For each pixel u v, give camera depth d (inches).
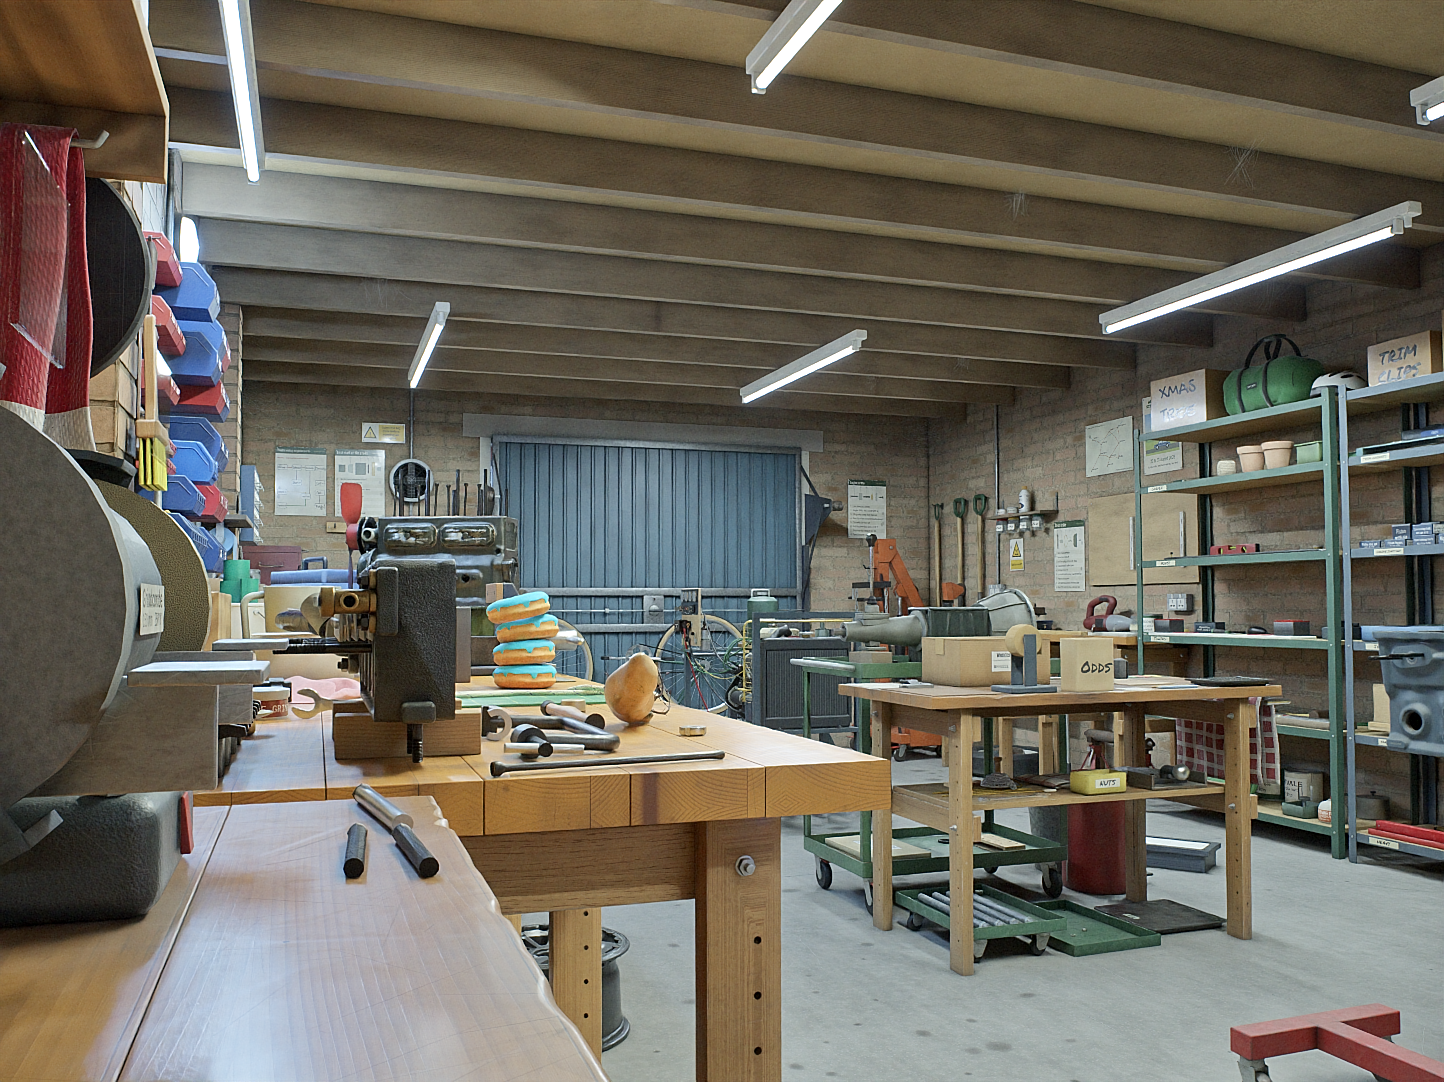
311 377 266.70
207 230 172.94
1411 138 143.49
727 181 149.49
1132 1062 101.41
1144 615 233.14
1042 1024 110.99
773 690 213.65
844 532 332.13
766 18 102.07
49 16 39.07
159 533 26.62
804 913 152.14
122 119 46.79
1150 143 142.42
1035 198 164.59
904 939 139.96
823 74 126.96
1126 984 122.53
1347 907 152.59
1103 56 111.90
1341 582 202.86
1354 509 200.38
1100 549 264.96
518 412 303.37
